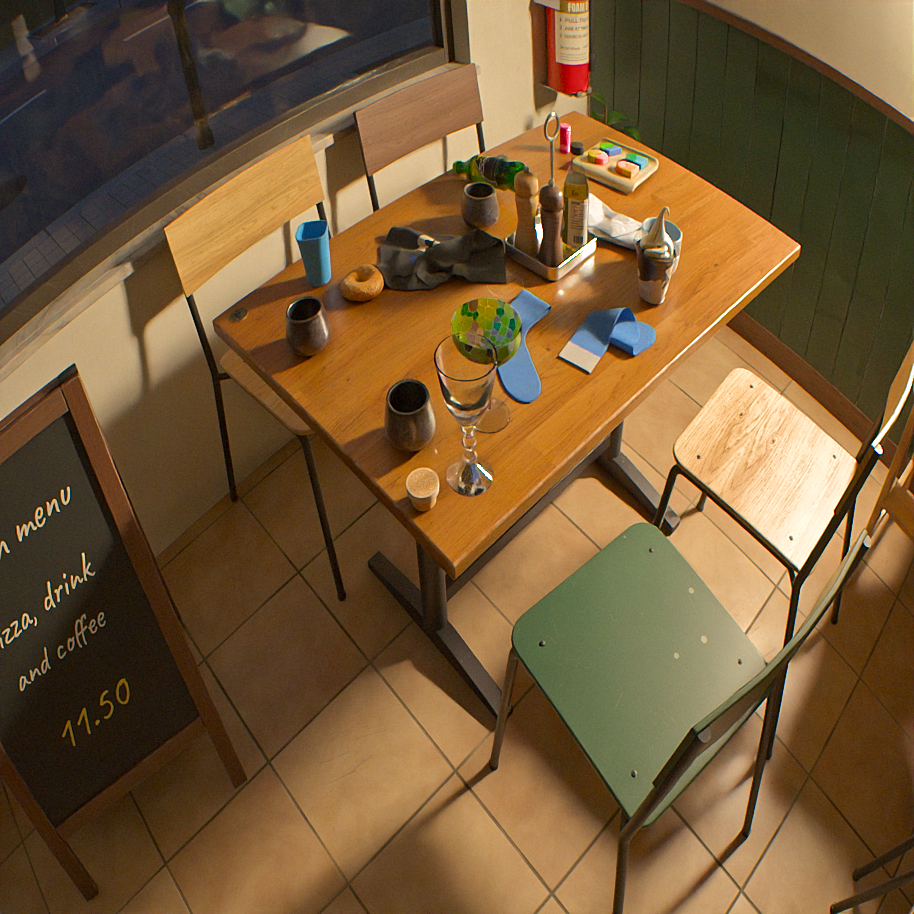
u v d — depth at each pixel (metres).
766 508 1.374
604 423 1.117
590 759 1.195
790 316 2.052
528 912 1.555
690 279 1.279
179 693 1.586
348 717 1.828
